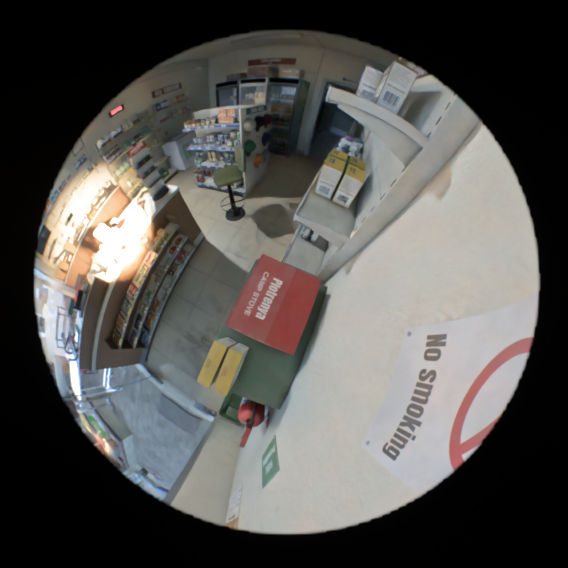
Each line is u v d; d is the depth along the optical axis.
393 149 0.164
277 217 2.033
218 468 0.390
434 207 0.160
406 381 0.122
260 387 0.529
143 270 0.865
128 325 0.843
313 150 3.019
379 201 0.294
